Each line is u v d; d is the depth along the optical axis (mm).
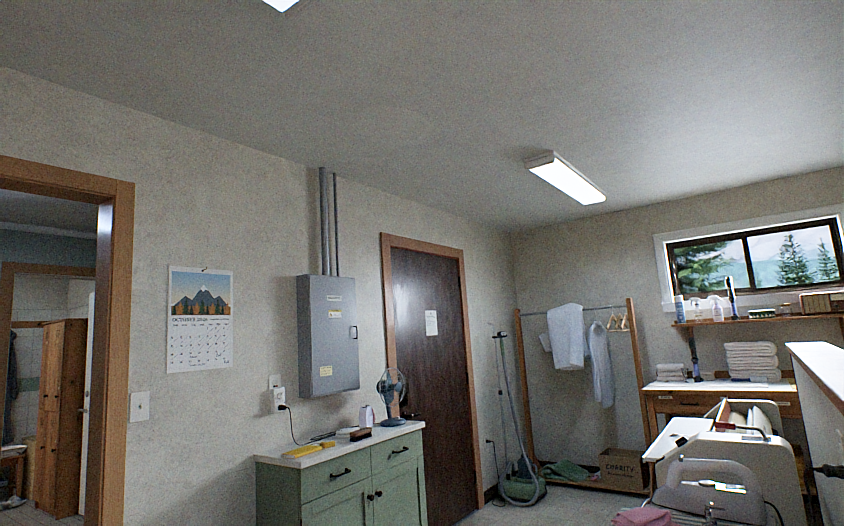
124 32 1497
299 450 2119
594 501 3662
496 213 4110
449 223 3965
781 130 2672
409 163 2791
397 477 2492
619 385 4188
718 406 2277
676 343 3949
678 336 3945
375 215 3172
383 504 2376
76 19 1426
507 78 1925
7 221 3226
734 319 3588
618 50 1781
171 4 1391
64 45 1540
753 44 1802
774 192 3642
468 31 1608
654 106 2266
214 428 2044
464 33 1618
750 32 1724
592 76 1954
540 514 3478
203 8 1416
